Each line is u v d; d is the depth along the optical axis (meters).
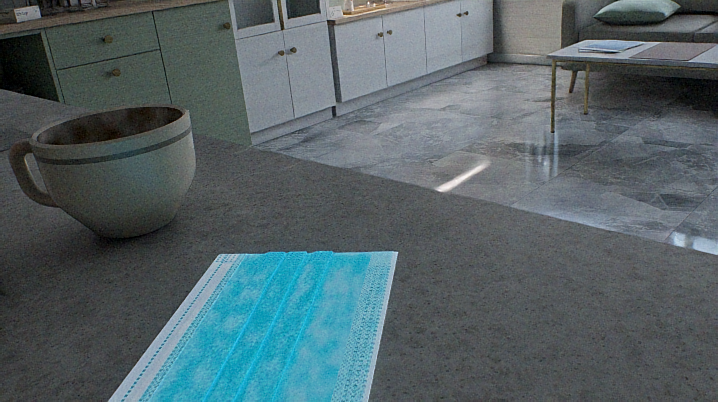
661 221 2.314
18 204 0.443
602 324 0.249
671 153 2.952
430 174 2.992
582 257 0.299
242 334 0.262
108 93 2.746
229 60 3.160
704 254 0.291
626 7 3.784
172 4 2.858
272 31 3.587
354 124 3.937
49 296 0.313
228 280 0.308
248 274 0.312
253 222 0.375
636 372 0.221
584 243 0.312
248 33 3.472
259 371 0.237
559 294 0.271
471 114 3.900
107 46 2.702
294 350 0.250
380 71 4.283
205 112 3.119
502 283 0.284
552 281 0.282
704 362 0.222
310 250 0.333
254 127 3.630
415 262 0.310
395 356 0.242
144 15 2.794
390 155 3.309
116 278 0.324
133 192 0.339
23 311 0.301
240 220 0.379
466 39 4.930
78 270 0.337
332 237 0.345
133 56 2.794
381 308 0.272
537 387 0.218
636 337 0.239
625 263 0.290
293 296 0.286
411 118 3.943
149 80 2.872
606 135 3.283
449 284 0.288
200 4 2.982
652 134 3.230
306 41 3.784
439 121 3.821
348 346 0.248
